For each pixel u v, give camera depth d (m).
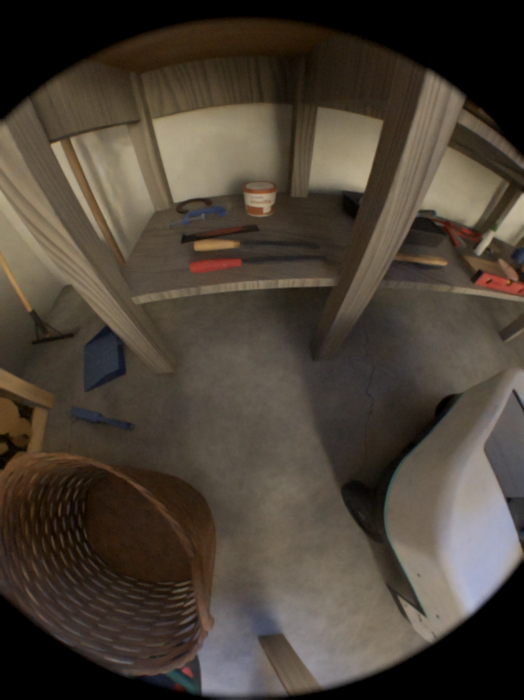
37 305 0.812
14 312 0.660
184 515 0.272
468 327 0.721
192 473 0.530
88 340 0.776
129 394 0.651
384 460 0.510
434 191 0.604
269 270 0.430
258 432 0.581
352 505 0.412
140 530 0.439
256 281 0.416
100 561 0.379
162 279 0.438
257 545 0.428
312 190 0.713
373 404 0.595
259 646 0.258
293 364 0.678
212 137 0.505
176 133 0.472
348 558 0.384
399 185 0.183
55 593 0.187
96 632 0.141
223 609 0.329
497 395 0.219
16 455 0.408
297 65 0.244
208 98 0.355
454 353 0.659
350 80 0.155
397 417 0.567
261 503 0.485
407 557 0.195
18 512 0.251
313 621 0.293
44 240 0.206
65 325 0.836
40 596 0.154
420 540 0.171
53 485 0.360
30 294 0.755
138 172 0.577
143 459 0.549
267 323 0.761
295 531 0.441
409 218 0.225
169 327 0.777
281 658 0.193
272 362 0.685
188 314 0.802
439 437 0.277
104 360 0.718
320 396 0.621
